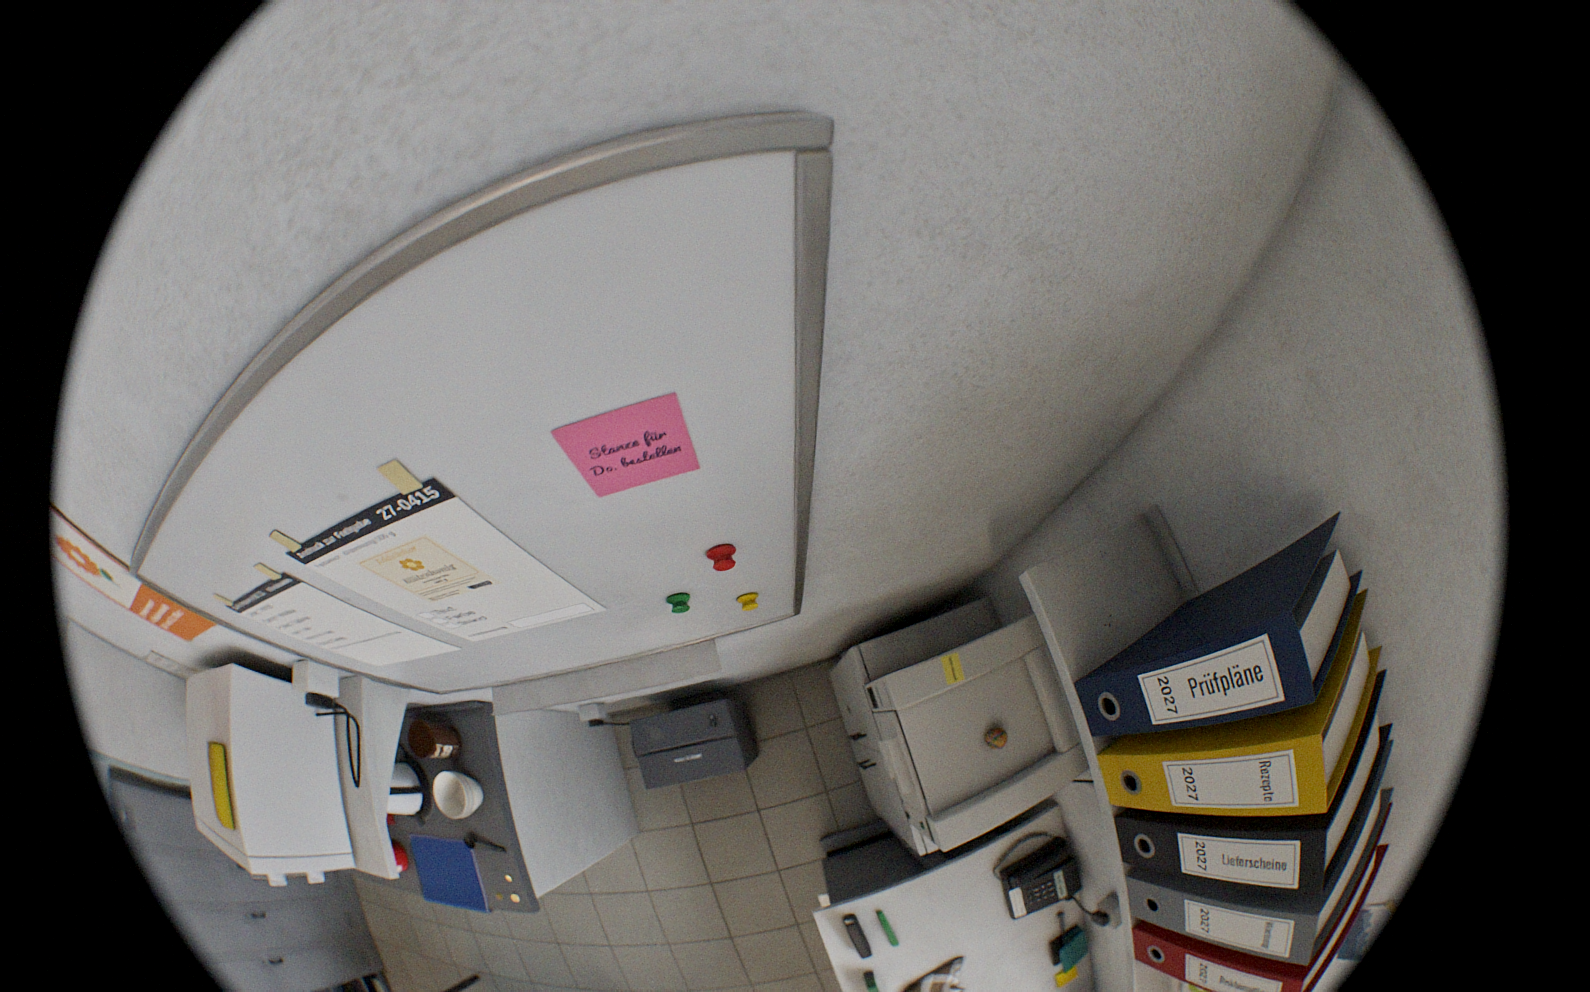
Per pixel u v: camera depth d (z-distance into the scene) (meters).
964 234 0.182
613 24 0.063
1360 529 0.135
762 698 1.712
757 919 1.239
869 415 0.313
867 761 1.218
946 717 0.769
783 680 1.747
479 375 0.159
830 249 0.180
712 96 0.101
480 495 0.230
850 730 1.492
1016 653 0.777
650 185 0.117
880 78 0.102
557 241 0.123
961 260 0.199
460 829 0.695
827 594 0.746
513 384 0.173
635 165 0.104
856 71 0.099
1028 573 0.489
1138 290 0.236
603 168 0.101
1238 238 0.170
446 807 0.661
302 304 0.086
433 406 0.160
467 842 0.672
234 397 0.074
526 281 0.132
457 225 0.094
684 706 1.699
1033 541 0.865
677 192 0.123
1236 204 0.135
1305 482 0.218
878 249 0.185
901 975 0.636
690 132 0.099
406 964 0.754
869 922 0.734
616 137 0.105
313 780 0.313
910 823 0.823
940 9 0.069
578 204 0.113
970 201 0.163
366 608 0.291
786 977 1.081
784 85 0.102
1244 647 0.177
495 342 0.149
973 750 0.731
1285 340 0.200
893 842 1.255
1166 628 0.374
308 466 0.141
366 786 0.394
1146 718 0.292
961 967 0.624
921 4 0.068
